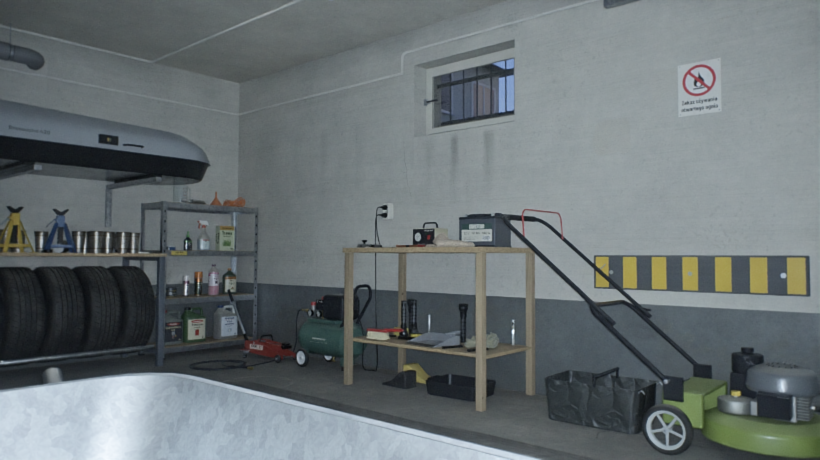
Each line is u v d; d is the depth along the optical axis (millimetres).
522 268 3692
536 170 3652
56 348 3969
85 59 4687
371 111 4566
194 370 4290
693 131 3082
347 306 3866
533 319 3594
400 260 4258
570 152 3514
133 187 4940
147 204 4912
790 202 2796
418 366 4015
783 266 2788
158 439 853
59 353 4030
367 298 4526
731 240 2951
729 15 2990
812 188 2742
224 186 5558
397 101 4399
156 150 4221
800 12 2794
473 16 3989
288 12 4024
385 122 4469
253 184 5501
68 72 4594
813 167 2742
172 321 4889
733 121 2963
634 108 3281
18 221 3975
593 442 2668
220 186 5527
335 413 690
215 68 5241
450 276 4040
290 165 5167
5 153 3583
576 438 2726
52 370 1168
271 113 5364
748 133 2919
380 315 4436
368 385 3825
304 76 5087
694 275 3036
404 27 4283
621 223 3306
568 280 2872
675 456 2482
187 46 4648
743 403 2468
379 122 4508
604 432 2820
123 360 4676
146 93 5038
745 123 2928
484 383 3211
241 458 747
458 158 4030
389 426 637
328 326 4358
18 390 801
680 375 3082
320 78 4955
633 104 3285
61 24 4240
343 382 3912
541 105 3645
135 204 4949
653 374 3169
